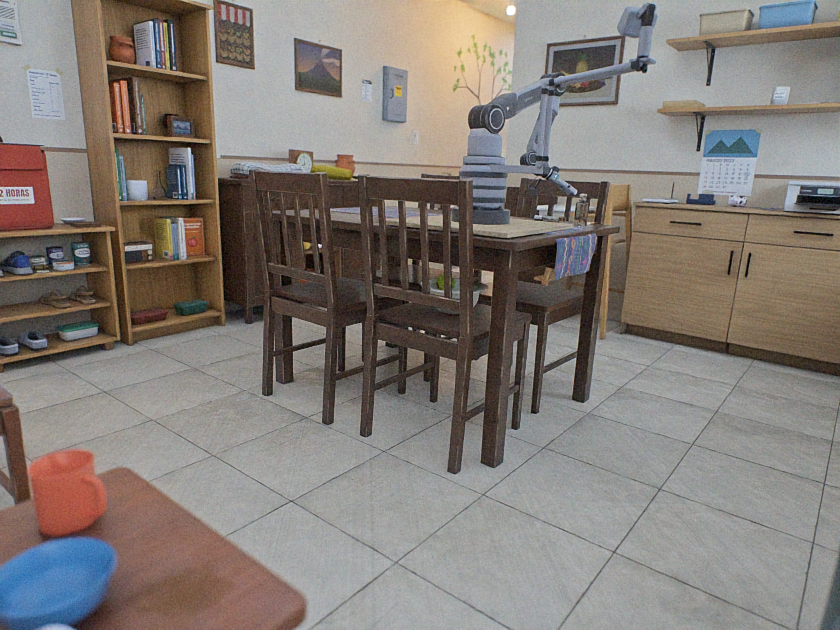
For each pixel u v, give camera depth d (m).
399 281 2.564
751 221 2.928
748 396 2.556
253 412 2.205
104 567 0.701
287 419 2.155
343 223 2.040
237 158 3.523
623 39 3.455
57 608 0.602
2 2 2.465
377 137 4.449
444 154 5.161
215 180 3.136
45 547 0.698
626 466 1.899
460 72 5.126
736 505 1.694
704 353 3.164
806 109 2.833
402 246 1.783
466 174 1.889
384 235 1.816
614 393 2.532
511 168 1.822
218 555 0.774
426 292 1.777
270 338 2.314
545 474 1.829
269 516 1.559
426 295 1.777
